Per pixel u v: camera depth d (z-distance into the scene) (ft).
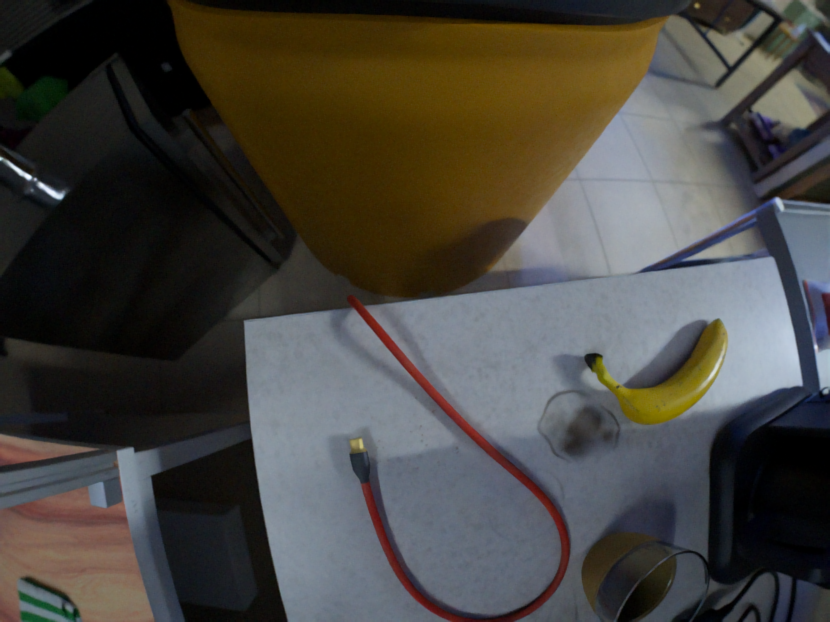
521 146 1.292
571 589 0.638
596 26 0.797
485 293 0.838
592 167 4.383
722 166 4.568
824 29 4.824
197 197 2.115
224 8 0.817
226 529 2.266
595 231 4.115
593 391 0.775
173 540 2.183
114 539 0.755
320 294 3.877
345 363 0.793
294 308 3.834
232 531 2.345
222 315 3.685
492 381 0.784
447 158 1.328
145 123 1.369
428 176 1.463
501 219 2.098
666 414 0.669
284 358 0.794
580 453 0.734
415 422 0.760
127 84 1.461
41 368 3.553
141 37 2.986
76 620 0.613
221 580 2.111
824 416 0.482
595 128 1.376
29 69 2.504
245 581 2.240
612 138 4.555
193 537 2.206
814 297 0.990
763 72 5.893
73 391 3.497
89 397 3.490
